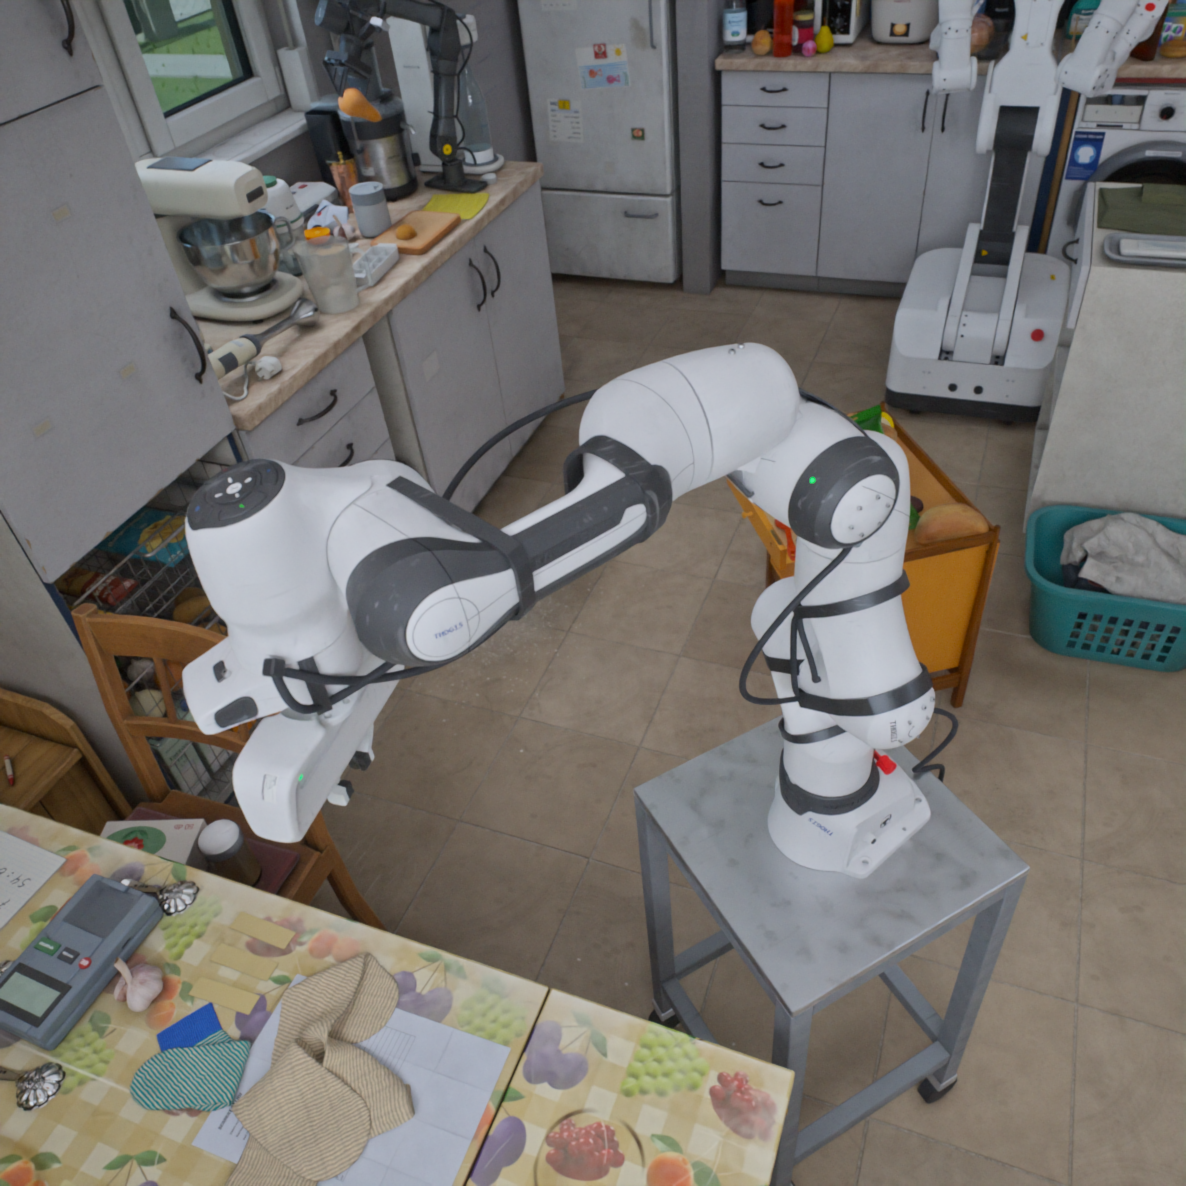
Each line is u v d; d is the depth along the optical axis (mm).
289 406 2178
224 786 2303
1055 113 2979
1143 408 2468
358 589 652
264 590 675
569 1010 1190
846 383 3664
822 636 1059
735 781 1440
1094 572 2387
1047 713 2422
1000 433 3338
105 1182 1088
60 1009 1196
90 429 1718
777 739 1492
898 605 1054
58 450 1666
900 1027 1883
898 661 1055
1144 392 2442
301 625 709
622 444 739
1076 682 2490
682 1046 1148
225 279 2294
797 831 1307
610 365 3916
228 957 1279
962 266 3312
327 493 690
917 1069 1628
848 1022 1898
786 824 1321
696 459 783
